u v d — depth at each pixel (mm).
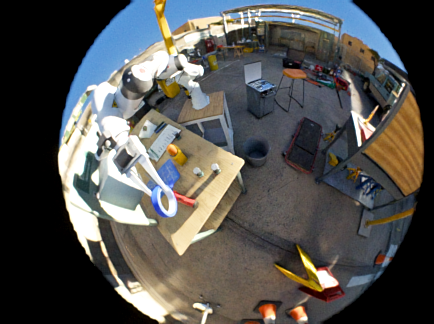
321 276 434
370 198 761
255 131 1688
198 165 582
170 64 369
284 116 1806
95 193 118
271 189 1232
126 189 259
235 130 1738
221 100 972
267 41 5671
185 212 455
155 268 664
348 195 925
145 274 523
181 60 383
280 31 5532
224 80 2808
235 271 768
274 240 931
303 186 1192
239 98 2198
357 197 855
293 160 1264
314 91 2241
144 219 326
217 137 1380
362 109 1879
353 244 594
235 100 2172
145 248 825
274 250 869
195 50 4368
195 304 368
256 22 4496
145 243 873
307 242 843
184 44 3578
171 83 2415
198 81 3088
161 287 460
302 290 429
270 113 1869
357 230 682
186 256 860
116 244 639
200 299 477
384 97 1102
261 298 505
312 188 1160
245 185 1291
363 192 850
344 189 966
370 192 751
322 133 1482
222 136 1379
